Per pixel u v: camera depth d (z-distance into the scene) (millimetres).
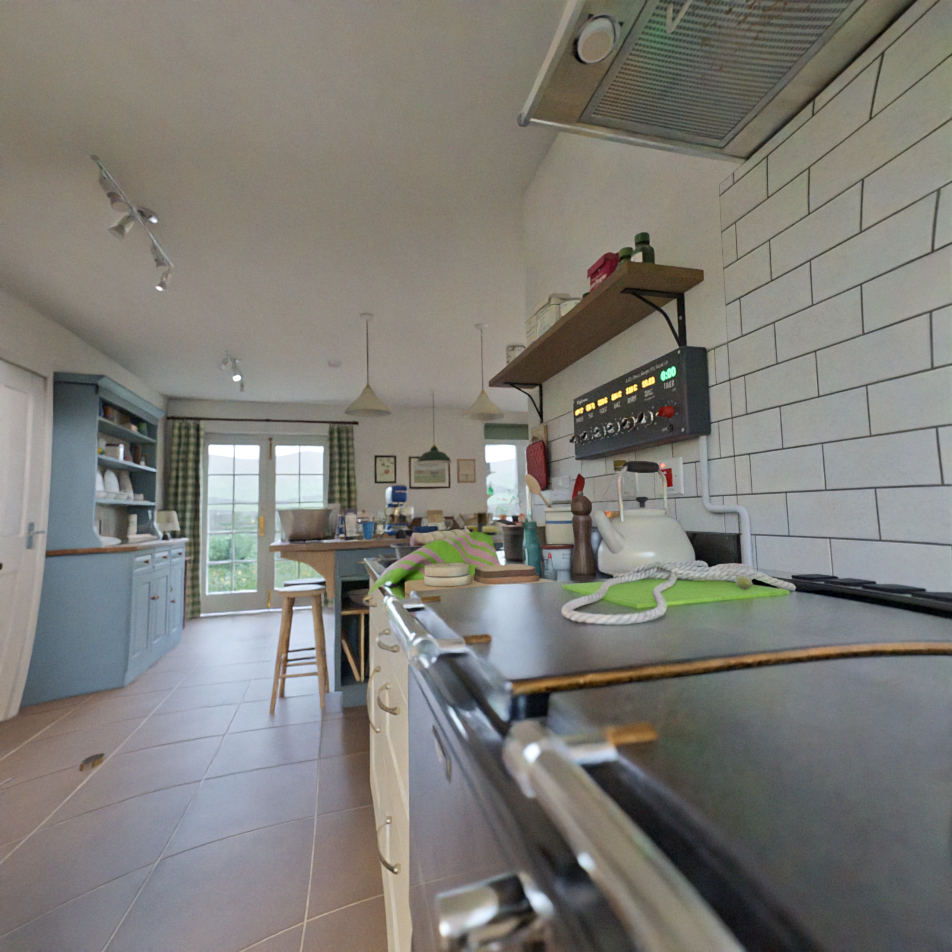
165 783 2203
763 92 885
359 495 6268
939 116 754
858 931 172
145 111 1801
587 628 536
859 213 815
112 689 3439
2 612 3043
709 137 963
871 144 814
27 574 3192
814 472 873
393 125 1814
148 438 4515
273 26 1500
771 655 438
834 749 269
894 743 282
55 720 3041
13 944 1655
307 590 2984
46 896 1767
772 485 955
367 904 1489
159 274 2875
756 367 990
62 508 3454
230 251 2637
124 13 1544
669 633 509
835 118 867
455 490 6604
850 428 814
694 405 1095
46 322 3486
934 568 717
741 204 1029
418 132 1848
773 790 229
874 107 821
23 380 3156
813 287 877
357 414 3560
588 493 1627
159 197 2212
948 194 728
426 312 3472
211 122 1813
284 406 6117
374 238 2541
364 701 2965
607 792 275
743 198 1024
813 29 810
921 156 759
